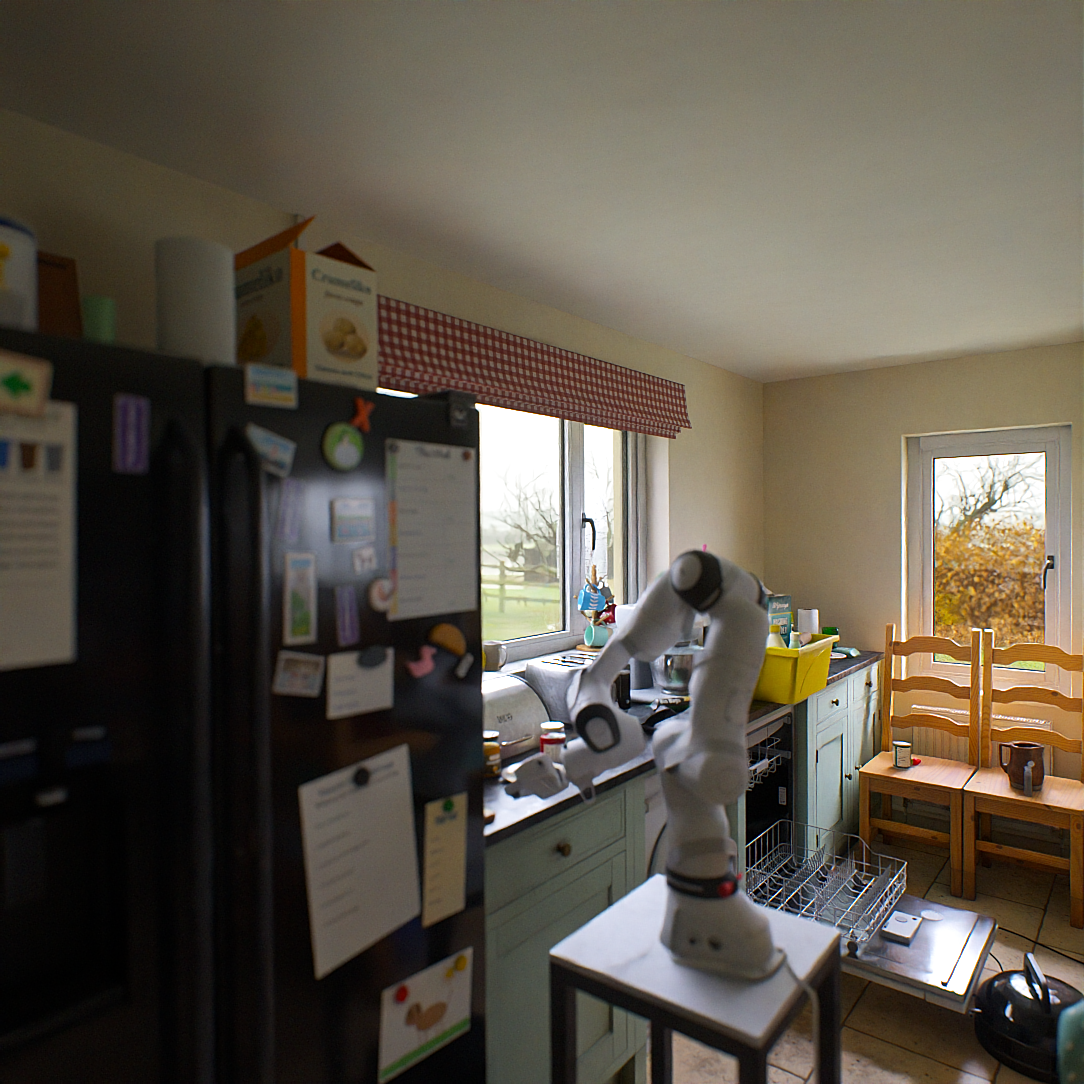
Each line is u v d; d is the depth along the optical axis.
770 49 1.314
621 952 1.384
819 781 3.233
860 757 3.702
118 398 0.948
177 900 1.009
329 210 1.955
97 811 1.015
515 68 1.362
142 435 0.970
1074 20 1.245
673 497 3.522
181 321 1.235
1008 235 2.160
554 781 1.634
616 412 2.992
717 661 1.389
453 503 1.400
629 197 1.893
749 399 4.170
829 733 3.330
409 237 2.139
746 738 2.855
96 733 0.929
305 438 1.158
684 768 1.344
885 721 3.752
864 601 3.987
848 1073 2.189
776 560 4.275
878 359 3.731
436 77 1.387
